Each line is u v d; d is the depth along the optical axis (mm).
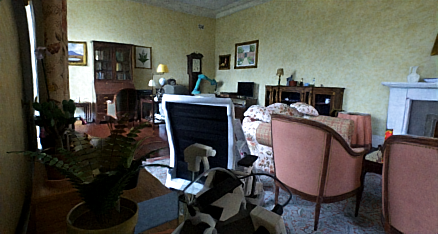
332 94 4942
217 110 1330
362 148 1868
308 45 5617
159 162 3363
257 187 406
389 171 1390
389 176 1393
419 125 3933
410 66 4024
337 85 5124
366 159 2337
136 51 6930
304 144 1774
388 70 4295
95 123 6112
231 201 297
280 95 5783
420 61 3925
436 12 3819
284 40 6155
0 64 546
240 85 7325
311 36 5539
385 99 4373
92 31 6202
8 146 548
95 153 509
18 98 809
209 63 8509
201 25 8114
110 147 507
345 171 1791
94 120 6403
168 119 1508
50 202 577
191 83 7915
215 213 293
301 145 1792
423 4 3911
